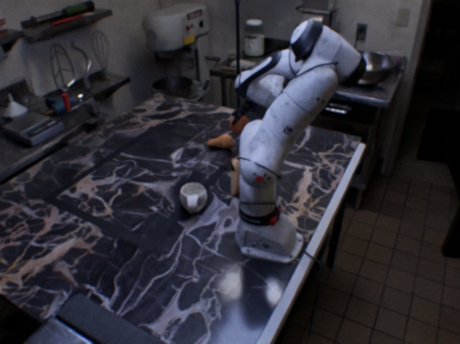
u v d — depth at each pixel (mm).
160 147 1749
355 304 2017
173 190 1470
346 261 2278
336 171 1546
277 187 1468
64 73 2595
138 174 1569
